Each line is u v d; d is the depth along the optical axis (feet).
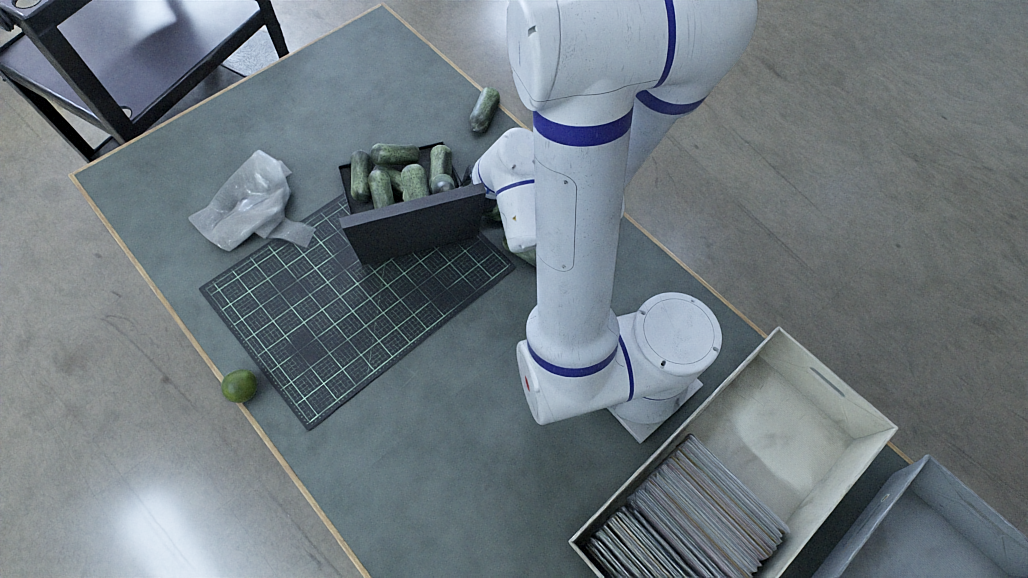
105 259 7.486
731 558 3.483
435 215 3.892
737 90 9.062
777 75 9.223
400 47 5.618
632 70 1.969
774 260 7.793
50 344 6.986
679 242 7.865
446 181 4.292
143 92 5.829
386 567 3.705
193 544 6.117
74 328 7.081
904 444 6.801
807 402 4.233
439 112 5.293
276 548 6.125
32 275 7.359
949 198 8.314
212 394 6.792
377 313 4.429
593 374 3.152
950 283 7.729
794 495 3.955
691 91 2.247
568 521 3.854
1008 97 9.174
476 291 4.533
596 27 1.864
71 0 4.655
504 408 4.161
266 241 4.673
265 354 4.264
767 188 8.290
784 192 8.269
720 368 4.340
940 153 8.656
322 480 3.915
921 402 7.023
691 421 3.962
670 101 2.329
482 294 4.535
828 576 3.511
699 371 3.309
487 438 4.067
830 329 7.392
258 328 4.348
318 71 5.455
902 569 3.781
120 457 6.464
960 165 8.572
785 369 4.244
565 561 3.752
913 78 9.285
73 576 5.959
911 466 3.834
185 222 4.723
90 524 6.168
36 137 8.261
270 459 6.504
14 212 7.736
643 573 3.446
